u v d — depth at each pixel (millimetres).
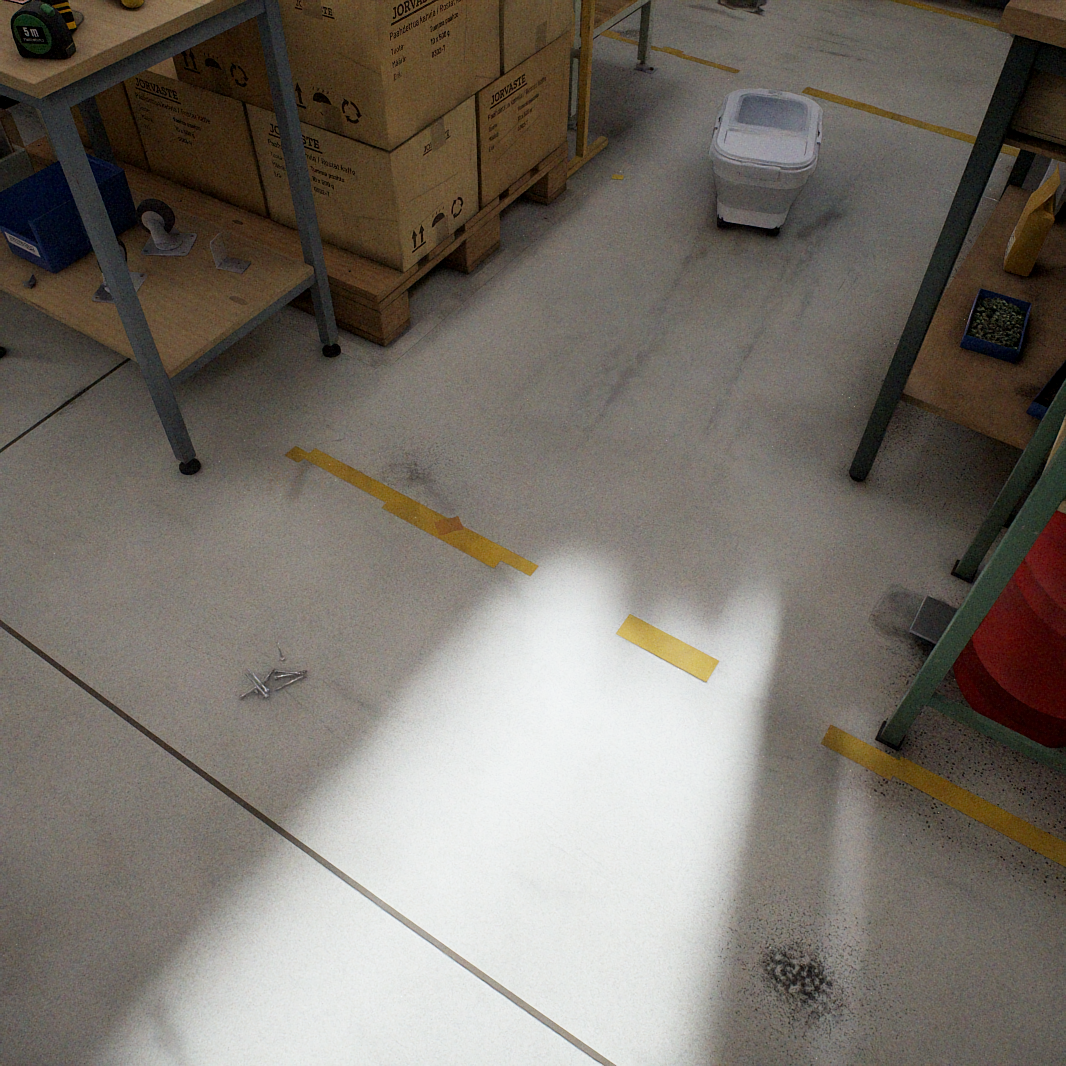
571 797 1435
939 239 1443
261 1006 1239
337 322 2142
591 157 2643
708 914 1323
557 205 2491
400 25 1695
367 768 1462
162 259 1914
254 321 1827
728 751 1486
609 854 1378
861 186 2575
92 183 1386
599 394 2016
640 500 1824
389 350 2103
